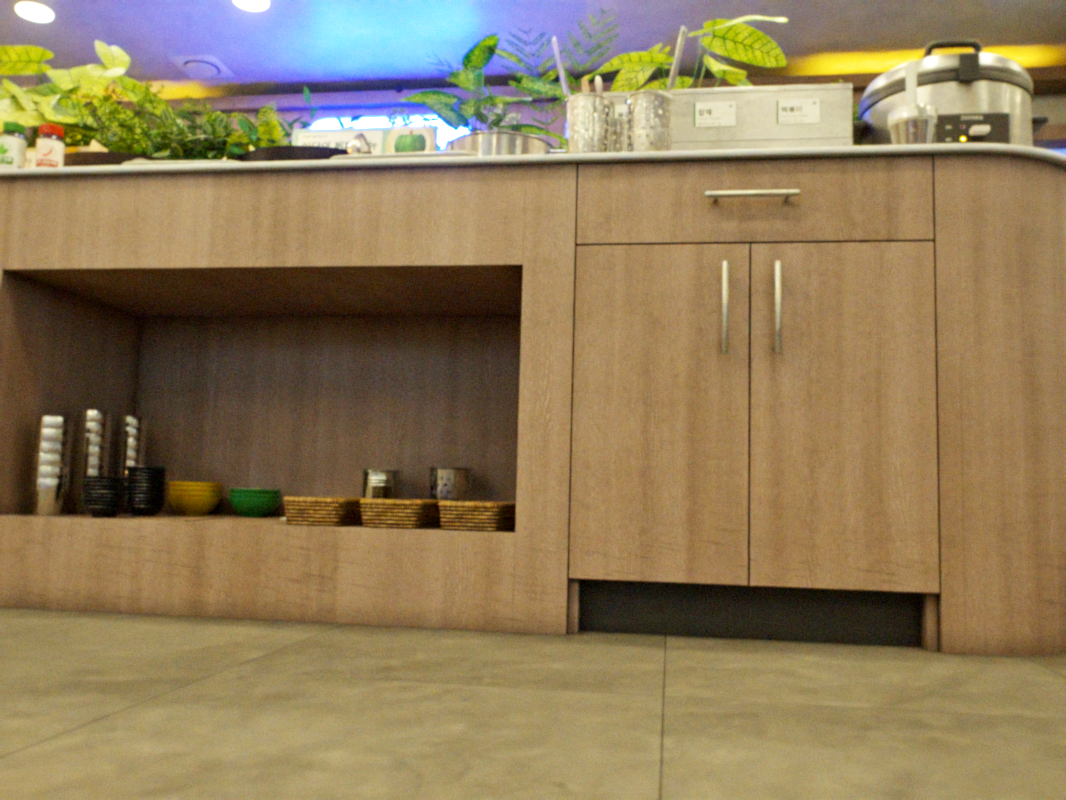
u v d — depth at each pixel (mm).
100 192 1921
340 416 2340
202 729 968
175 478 2387
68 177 1935
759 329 1699
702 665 1418
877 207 1691
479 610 1719
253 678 1232
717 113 2025
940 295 1659
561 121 5595
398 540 1755
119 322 2348
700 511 1680
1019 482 1623
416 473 2297
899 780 856
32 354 2030
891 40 5088
